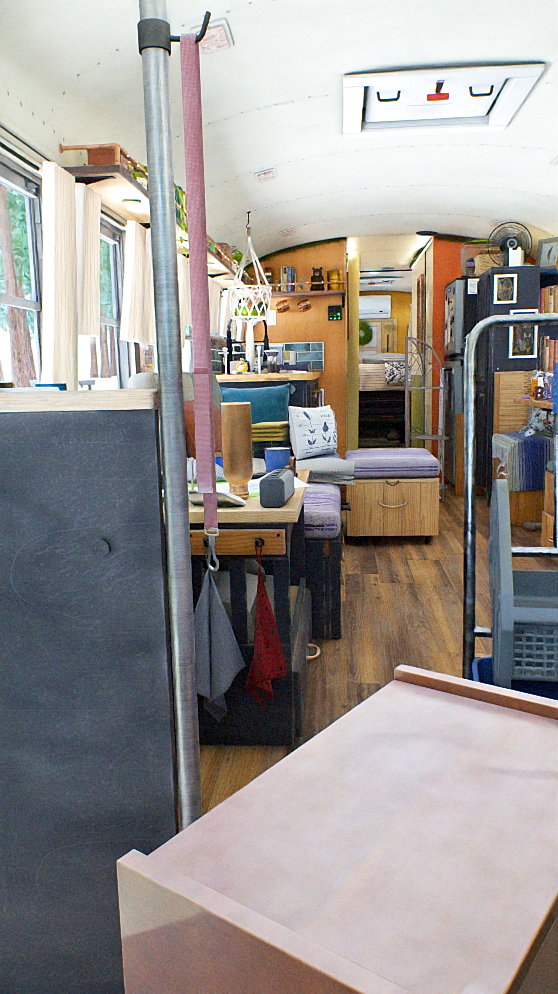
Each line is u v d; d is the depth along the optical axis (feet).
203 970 1.681
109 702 3.363
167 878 1.748
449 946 1.577
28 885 3.549
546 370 15.874
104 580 3.271
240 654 6.005
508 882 1.768
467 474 4.449
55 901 3.551
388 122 10.394
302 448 12.858
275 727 6.131
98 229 7.675
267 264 19.310
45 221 6.456
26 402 3.143
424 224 17.717
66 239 6.773
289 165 11.888
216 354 15.862
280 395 14.052
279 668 5.746
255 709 6.120
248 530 5.830
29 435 3.192
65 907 3.552
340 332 19.437
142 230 9.269
